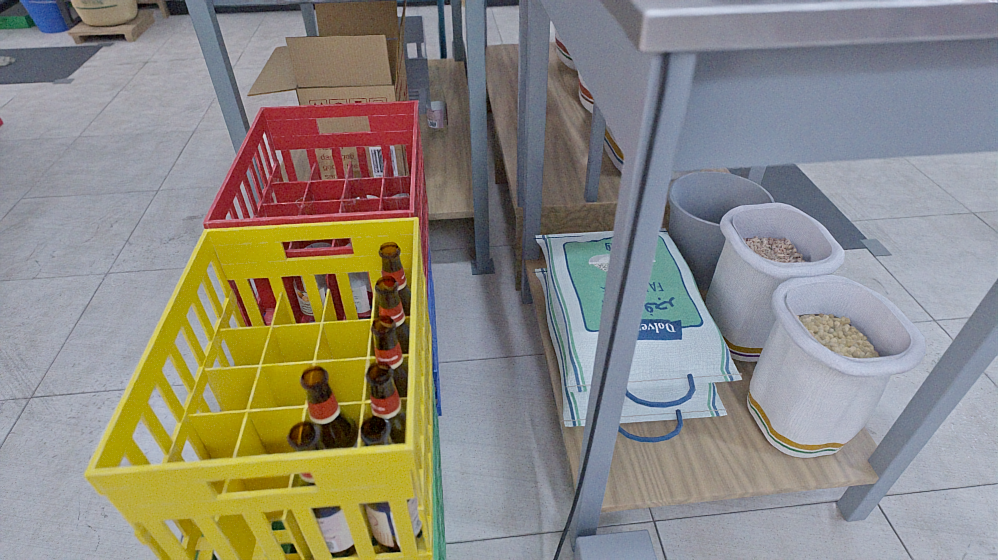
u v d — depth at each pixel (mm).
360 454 560
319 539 660
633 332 646
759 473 939
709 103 517
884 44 500
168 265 1562
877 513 1034
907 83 526
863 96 529
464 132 1719
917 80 525
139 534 617
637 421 969
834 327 915
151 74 2550
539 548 990
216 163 1968
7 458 1125
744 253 963
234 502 594
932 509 1039
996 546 989
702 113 523
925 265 1548
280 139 1176
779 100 523
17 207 1774
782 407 913
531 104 1107
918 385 1247
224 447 785
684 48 436
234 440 777
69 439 1156
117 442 588
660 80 453
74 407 1214
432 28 2988
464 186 1496
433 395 1062
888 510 1038
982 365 759
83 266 1562
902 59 510
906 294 1464
